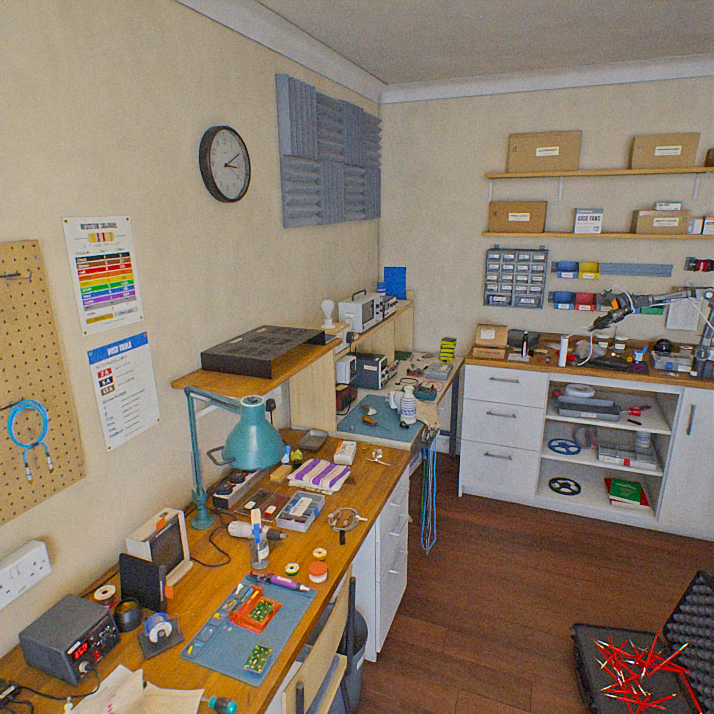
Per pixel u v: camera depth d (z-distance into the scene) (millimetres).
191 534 1582
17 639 1198
